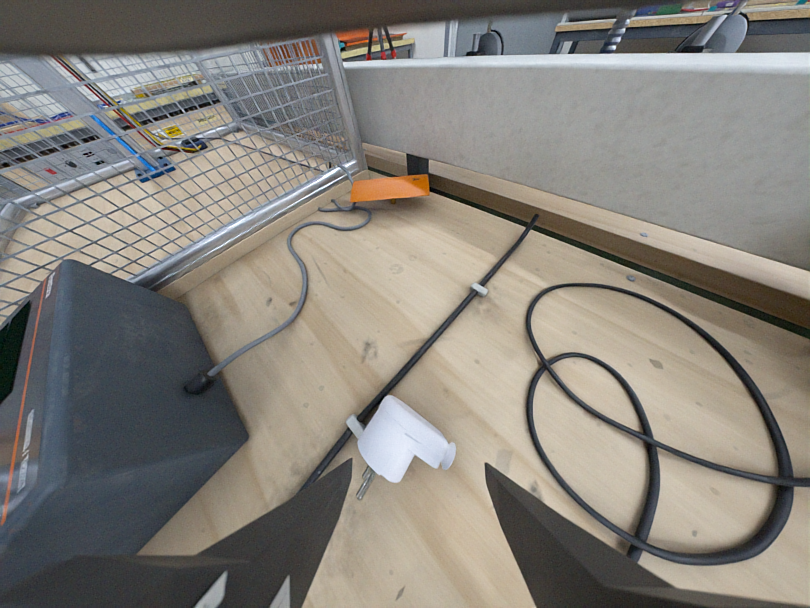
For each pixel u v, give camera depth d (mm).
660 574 86
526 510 57
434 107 206
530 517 55
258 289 214
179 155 489
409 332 169
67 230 145
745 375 123
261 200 294
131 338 122
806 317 157
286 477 120
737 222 124
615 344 146
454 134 212
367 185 250
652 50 1013
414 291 192
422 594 90
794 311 159
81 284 124
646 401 124
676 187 132
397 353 159
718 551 87
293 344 172
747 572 83
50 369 82
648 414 120
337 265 223
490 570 92
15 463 65
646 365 136
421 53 1739
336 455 125
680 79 104
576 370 139
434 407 135
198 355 158
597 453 113
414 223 253
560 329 157
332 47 201
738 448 107
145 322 142
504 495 68
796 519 90
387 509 108
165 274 201
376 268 214
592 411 121
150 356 122
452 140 218
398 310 182
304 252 242
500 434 123
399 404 112
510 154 189
